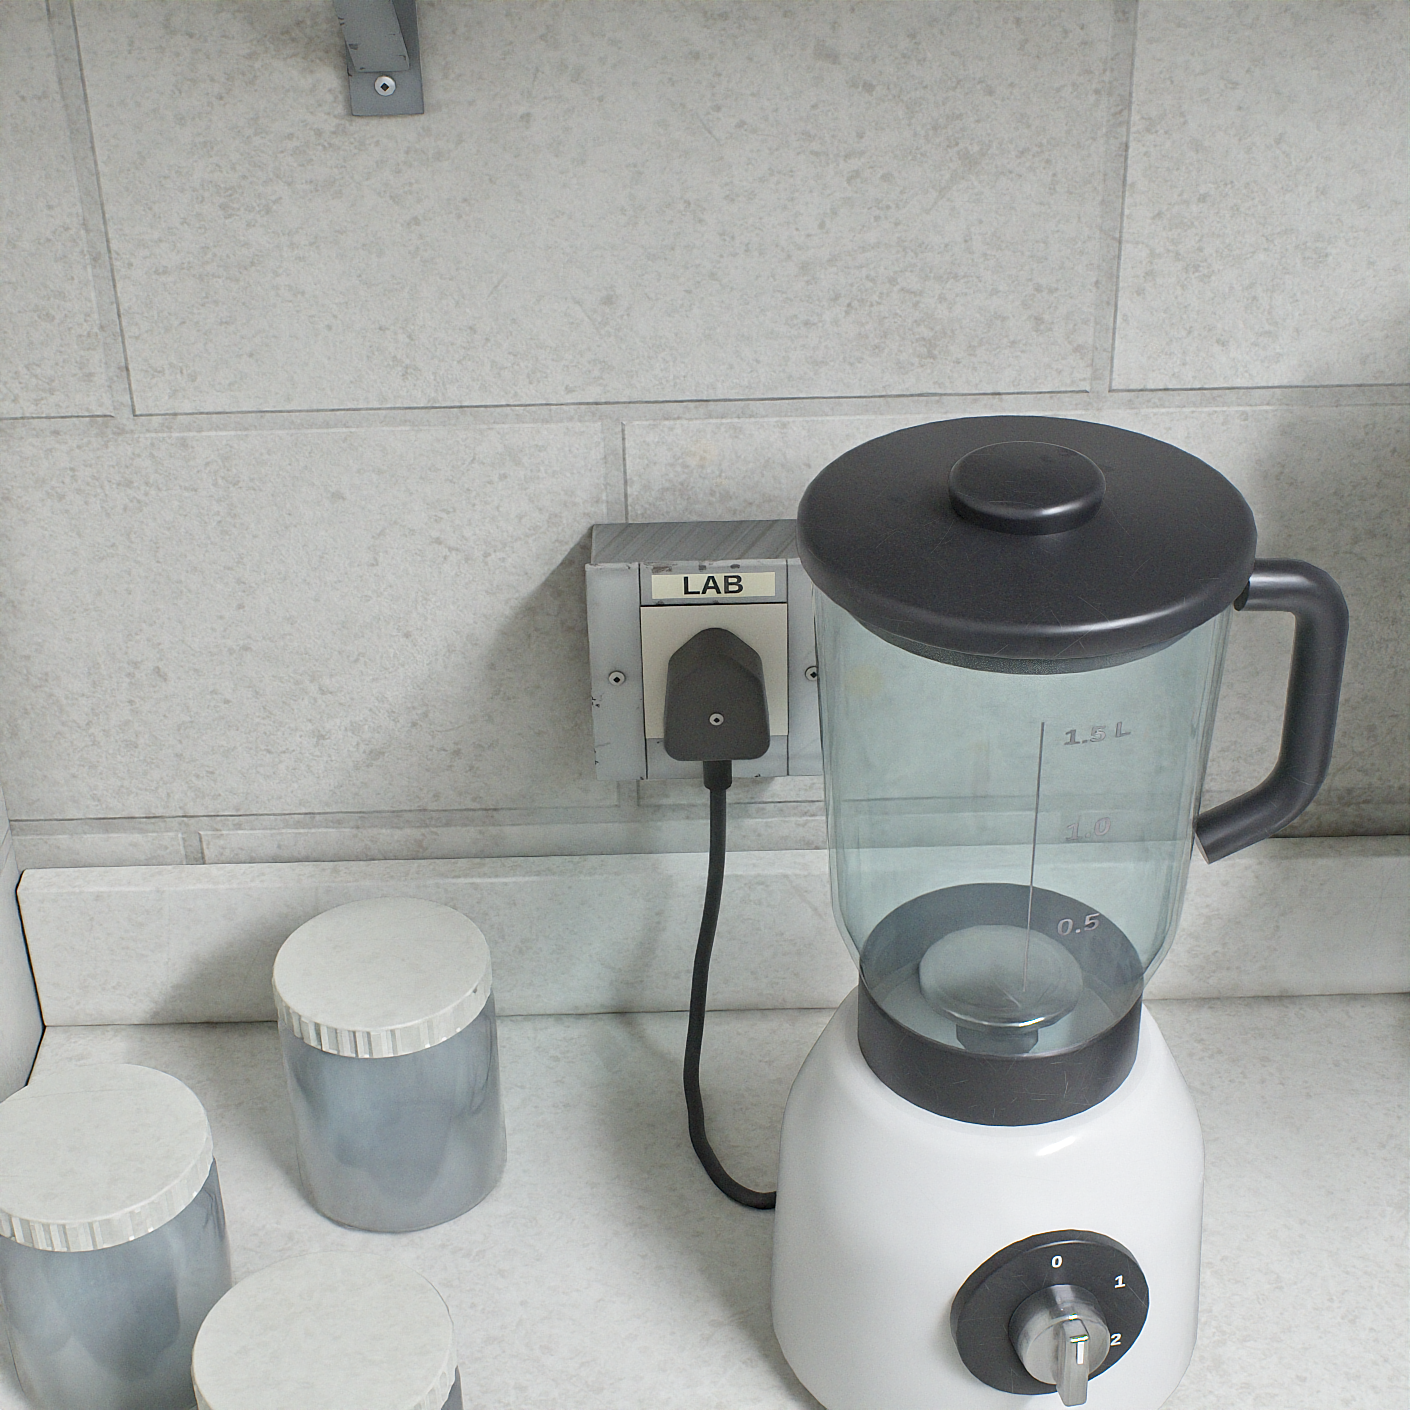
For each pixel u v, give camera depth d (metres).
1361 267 1.000
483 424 1.032
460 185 0.977
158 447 1.036
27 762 1.118
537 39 0.947
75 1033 1.170
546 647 1.090
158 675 1.095
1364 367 1.024
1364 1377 0.976
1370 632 1.091
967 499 0.791
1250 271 1.001
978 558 0.780
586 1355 0.995
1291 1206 1.057
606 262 0.995
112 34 0.943
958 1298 0.887
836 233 0.990
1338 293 1.006
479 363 1.018
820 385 1.025
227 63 0.950
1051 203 0.984
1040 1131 0.880
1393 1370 0.979
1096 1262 0.883
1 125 0.961
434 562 1.067
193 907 1.137
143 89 0.955
